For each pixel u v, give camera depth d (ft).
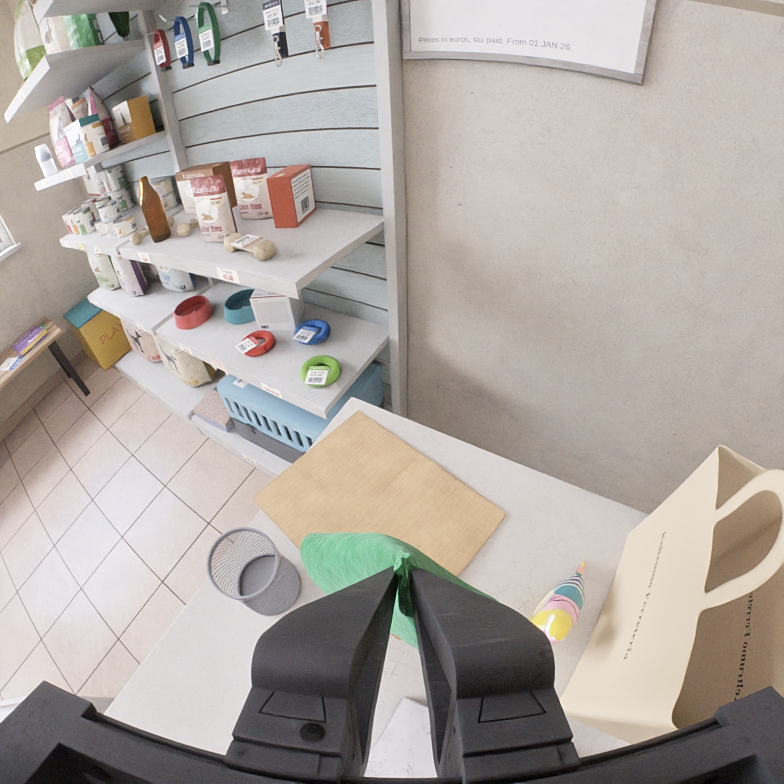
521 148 1.889
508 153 1.957
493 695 0.170
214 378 5.271
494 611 0.245
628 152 1.545
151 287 4.560
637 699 0.578
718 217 1.451
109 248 3.077
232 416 4.158
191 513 4.191
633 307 2.190
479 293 2.843
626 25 1.041
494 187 2.177
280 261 2.237
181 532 4.004
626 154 1.560
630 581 1.081
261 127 2.544
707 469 0.896
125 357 5.817
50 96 2.467
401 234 2.713
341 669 0.180
